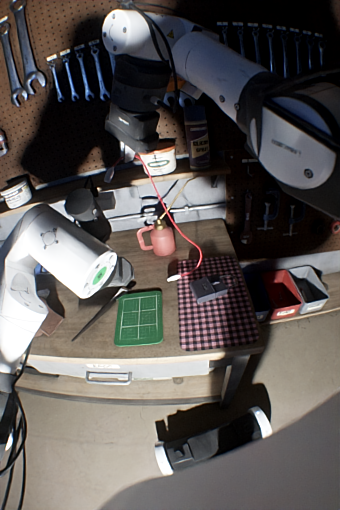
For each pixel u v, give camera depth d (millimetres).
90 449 990
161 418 1121
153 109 303
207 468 51
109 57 507
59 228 228
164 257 796
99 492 775
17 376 221
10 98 554
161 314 610
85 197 233
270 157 162
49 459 921
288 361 1240
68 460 927
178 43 175
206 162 645
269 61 495
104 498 746
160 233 759
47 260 224
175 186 849
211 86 188
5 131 635
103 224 283
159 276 728
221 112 634
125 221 955
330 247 1003
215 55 165
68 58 493
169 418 1115
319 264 1119
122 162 758
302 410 977
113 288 718
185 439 872
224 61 164
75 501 717
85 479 836
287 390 1099
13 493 687
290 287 1063
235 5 371
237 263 716
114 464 916
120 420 1133
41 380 1161
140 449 983
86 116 639
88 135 685
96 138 694
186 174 657
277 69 510
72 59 498
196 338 538
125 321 609
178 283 690
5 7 299
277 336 1396
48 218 232
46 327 612
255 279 1162
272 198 842
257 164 751
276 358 1278
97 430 1087
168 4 385
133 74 240
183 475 51
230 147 715
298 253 1033
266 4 350
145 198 884
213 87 187
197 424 1063
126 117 323
